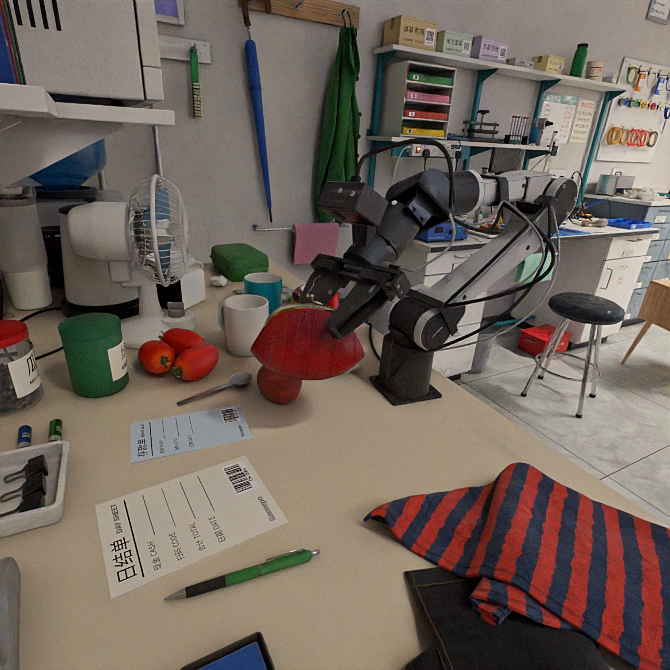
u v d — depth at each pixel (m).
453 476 0.532
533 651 0.336
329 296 0.553
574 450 1.882
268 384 0.629
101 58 0.673
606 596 0.369
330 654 0.341
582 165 2.954
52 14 0.629
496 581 0.377
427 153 2.036
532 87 2.496
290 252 2.187
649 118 3.070
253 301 0.823
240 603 0.374
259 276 0.958
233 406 0.644
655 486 1.700
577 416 2.115
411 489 0.509
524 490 0.463
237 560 0.412
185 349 0.745
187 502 0.472
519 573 0.374
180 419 0.609
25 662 0.325
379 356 0.824
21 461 0.505
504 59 2.166
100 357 0.626
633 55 2.774
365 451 0.567
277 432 0.595
